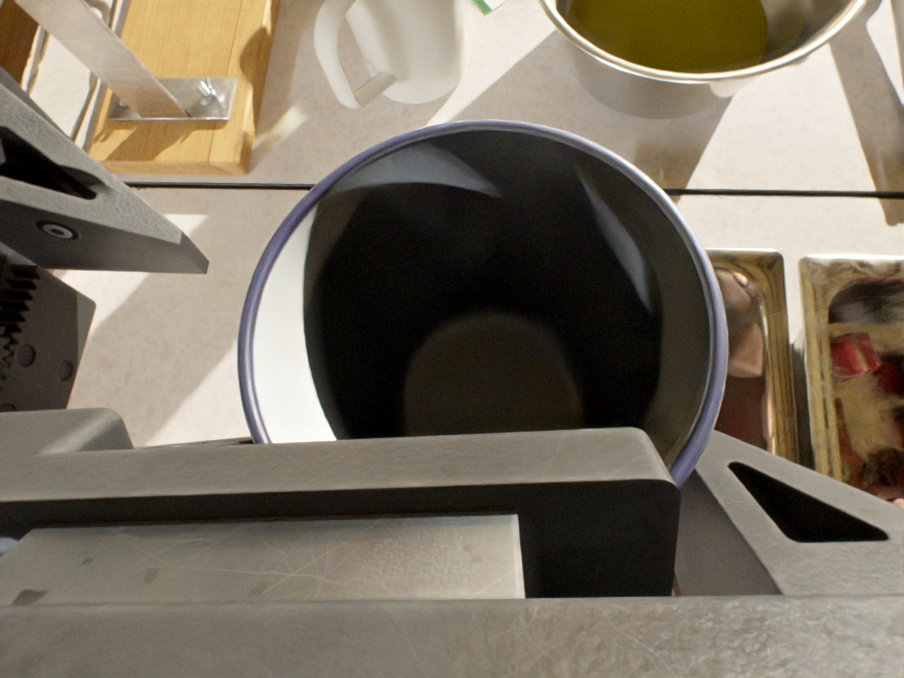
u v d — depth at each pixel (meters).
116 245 0.120
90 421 0.053
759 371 0.312
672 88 0.348
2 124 0.107
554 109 0.435
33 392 0.134
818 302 0.310
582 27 0.433
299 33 0.486
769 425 0.299
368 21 0.362
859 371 0.330
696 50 0.415
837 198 0.389
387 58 0.396
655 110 0.394
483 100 0.445
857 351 0.333
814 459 0.291
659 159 0.413
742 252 0.322
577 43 0.338
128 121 0.460
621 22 0.429
